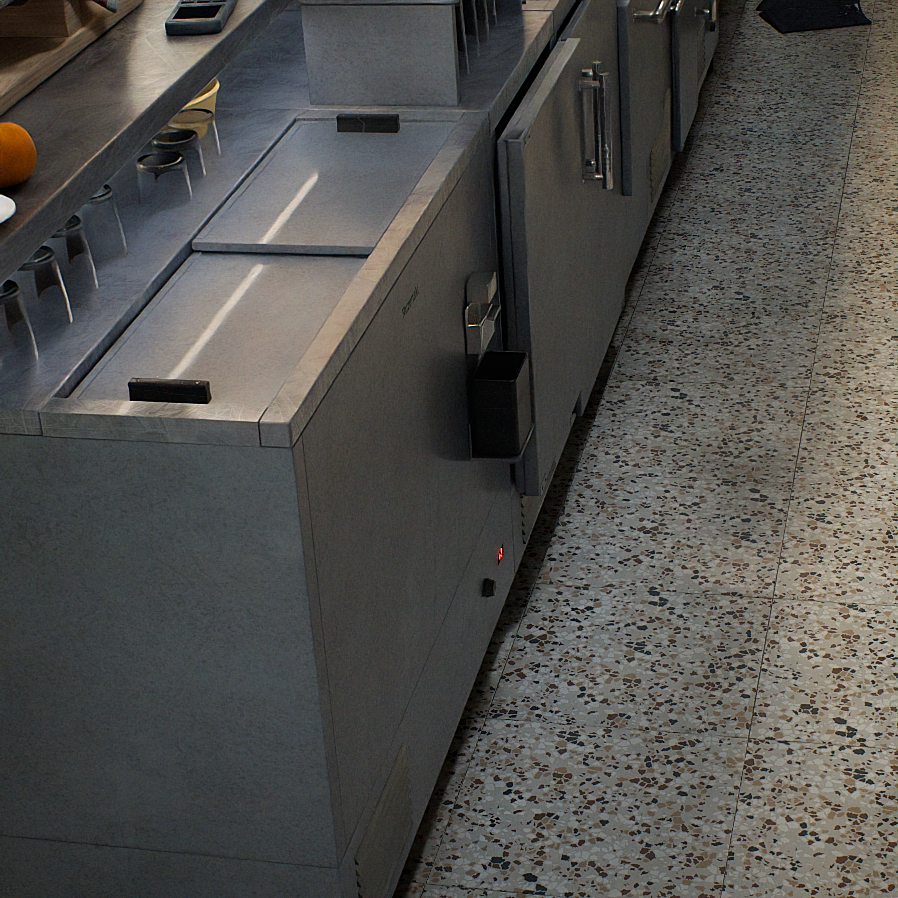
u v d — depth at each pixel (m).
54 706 2.435
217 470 2.233
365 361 2.461
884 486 3.796
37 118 2.534
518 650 3.394
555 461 3.712
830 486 3.809
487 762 3.129
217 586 2.303
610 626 3.440
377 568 2.559
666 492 3.829
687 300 4.588
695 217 5.020
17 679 2.429
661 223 4.999
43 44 2.718
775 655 3.333
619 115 4.098
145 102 2.562
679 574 3.571
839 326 4.418
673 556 3.625
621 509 3.783
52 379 2.320
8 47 2.716
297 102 3.140
